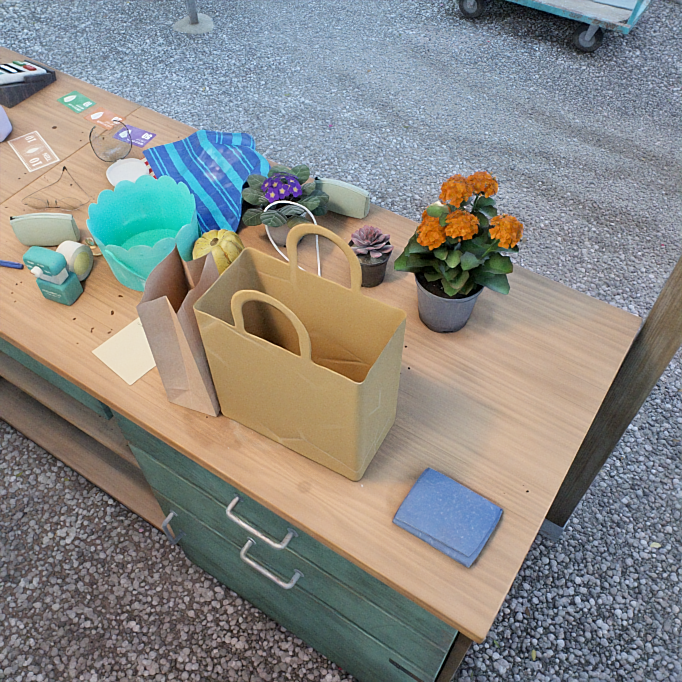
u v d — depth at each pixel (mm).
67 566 1856
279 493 992
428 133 3059
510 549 939
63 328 1184
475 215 1023
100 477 1918
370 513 972
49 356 1147
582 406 1081
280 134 3060
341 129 3076
